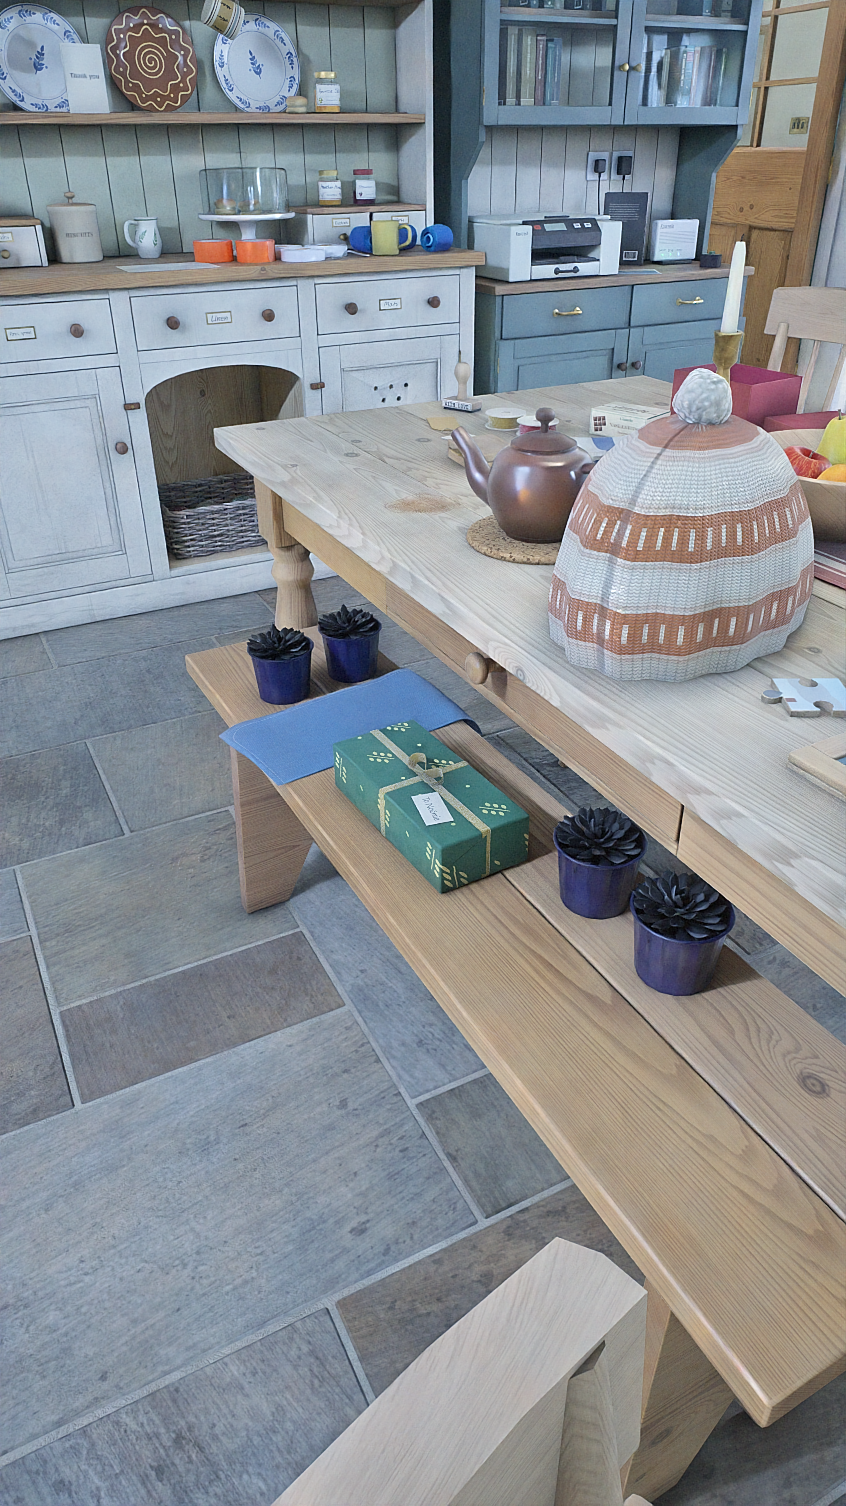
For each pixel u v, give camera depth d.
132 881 1.844
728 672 0.882
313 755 1.356
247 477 3.261
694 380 0.858
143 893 1.814
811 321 1.858
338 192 2.949
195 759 2.210
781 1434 1.044
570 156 3.356
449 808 1.134
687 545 0.814
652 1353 0.835
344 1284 1.186
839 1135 0.831
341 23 2.867
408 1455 0.195
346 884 1.830
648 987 0.980
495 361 3.119
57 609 2.793
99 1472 1.020
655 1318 0.818
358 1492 0.188
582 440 1.510
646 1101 0.863
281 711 1.462
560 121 2.973
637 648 0.848
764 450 0.868
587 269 3.147
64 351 2.515
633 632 0.840
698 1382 0.901
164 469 3.212
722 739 0.783
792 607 0.894
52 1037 1.521
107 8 2.605
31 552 2.703
